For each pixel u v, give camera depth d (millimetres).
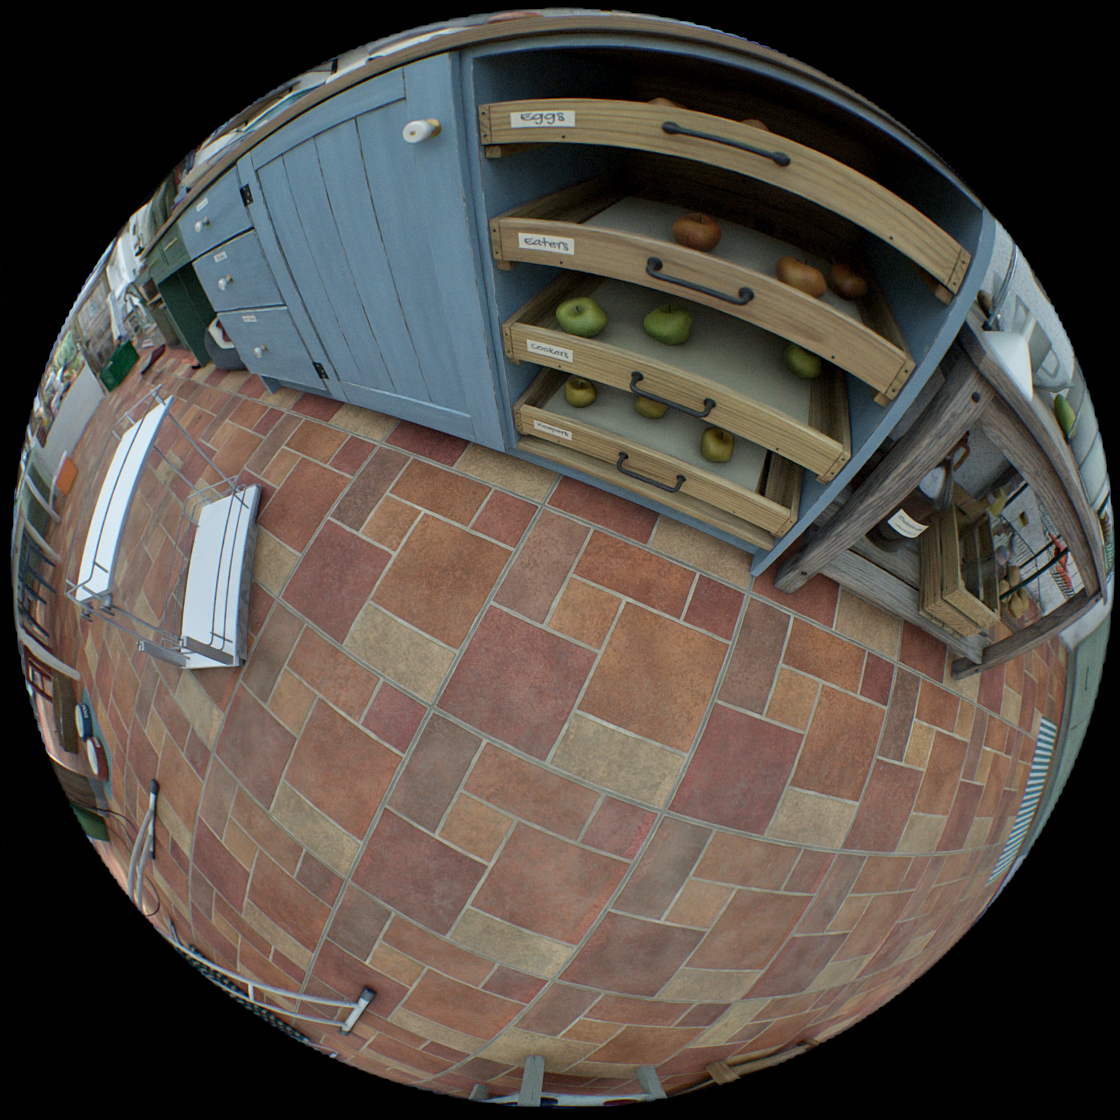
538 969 456
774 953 426
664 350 547
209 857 467
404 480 880
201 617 700
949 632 577
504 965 460
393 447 924
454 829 592
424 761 644
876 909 418
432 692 697
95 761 433
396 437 934
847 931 409
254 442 965
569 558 801
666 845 577
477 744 660
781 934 451
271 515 854
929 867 427
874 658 698
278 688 684
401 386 722
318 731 654
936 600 545
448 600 768
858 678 684
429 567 795
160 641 702
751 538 689
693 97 300
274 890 474
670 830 590
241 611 722
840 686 680
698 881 540
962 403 244
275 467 917
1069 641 535
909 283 261
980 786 492
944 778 543
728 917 494
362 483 881
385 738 658
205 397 1113
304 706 673
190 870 421
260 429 986
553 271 564
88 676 599
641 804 615
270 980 284
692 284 319
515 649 731
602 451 678
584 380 692
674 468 631
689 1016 358
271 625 739
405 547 813
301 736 646
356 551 810
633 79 294
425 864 558
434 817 600
